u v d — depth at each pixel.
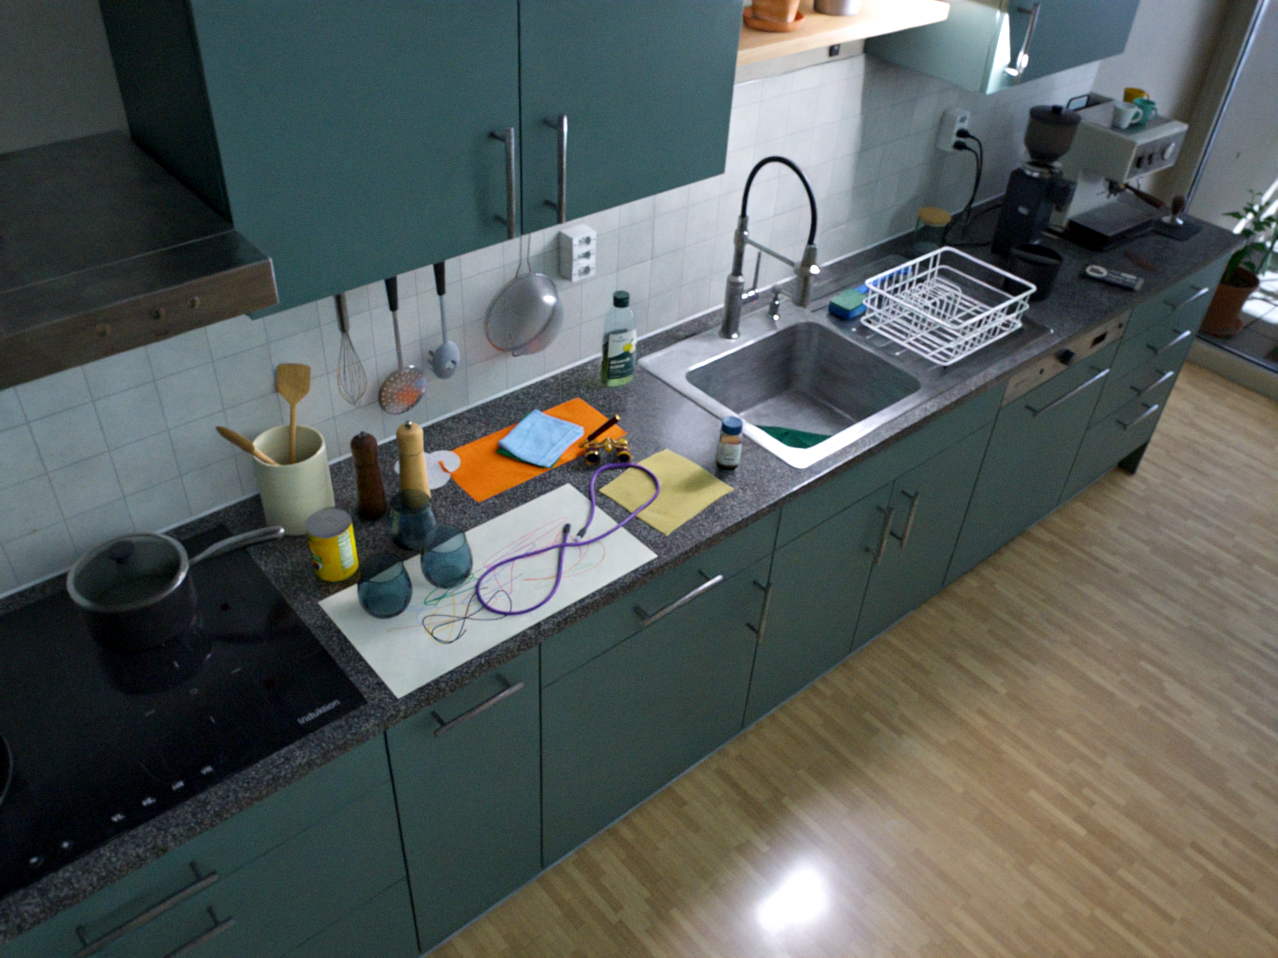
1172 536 3.424
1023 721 2.795
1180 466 3.731
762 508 2.016
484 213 1.567
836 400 2.616
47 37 1.384
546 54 1.494
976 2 2.225
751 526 2.065
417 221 1.496
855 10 2.149
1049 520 3.460
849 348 2.528
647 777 2.337
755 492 2.050
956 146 2.851
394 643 1.702
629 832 2.483
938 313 2.653
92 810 1.430
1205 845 2.518
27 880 1.345
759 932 2.301
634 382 2.334
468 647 1.702
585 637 1.875
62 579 1.780
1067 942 2.311
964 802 2.588
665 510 1.993
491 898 2.148
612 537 1.927
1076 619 3.105
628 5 1.544
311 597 1.774
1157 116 2.927
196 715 1.564
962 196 3.115
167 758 1.502
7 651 1.642
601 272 2.285
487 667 1.692
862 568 2.527
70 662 1.631
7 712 1.550
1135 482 3.644
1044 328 2.606
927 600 3.133
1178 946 2.313
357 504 1.928
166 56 1.273
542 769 2.015
